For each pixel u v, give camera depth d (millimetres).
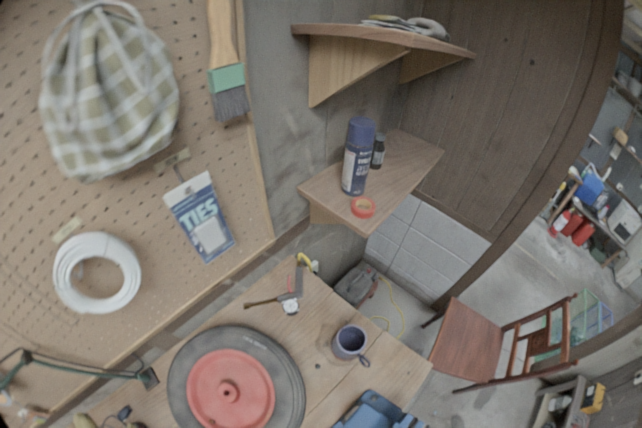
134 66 127
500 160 691
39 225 127
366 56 321
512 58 467
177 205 283
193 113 267
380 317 1400
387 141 819
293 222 693
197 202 311
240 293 660
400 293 1539
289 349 548
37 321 121
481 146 723
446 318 968
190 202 300
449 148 827
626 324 329
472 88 631
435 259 1192
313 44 371
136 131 158
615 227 1280
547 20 296
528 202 669
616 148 1169
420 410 944
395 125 907
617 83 747
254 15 266
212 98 254
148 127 169
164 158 266
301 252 844
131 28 103
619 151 1140
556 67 368
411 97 820
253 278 676
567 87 372
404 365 519
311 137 550
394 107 805
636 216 971
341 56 351
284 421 352
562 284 1480
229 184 389
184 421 303
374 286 1393
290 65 381
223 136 328
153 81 149
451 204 954
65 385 157
